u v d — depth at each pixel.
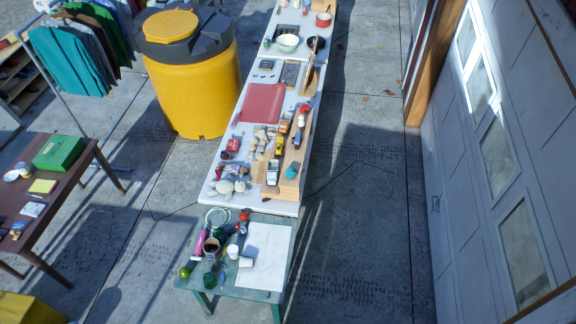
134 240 3.251
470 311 2.168
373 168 3.731
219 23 3.378
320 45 3.891
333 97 4.465
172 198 3.538
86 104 4.468
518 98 1.911
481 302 2.039
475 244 2.222
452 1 2.990
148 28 3.204
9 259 3.160
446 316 2.549
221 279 2.259
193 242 2.437
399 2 5.972
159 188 3.619
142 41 3.192
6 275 3.066
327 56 3.769
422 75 3.576
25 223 2.513
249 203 2.609
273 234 2.459
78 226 3.357
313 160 3.816
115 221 3.383
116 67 3.423
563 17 1.283
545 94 1.656
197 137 4.008
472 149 2.456
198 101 3.613
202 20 3.369
